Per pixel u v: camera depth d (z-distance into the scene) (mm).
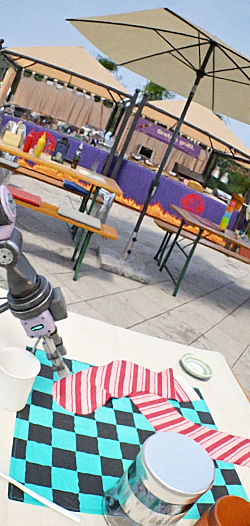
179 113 6964
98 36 3246
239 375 2647
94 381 666
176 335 2869
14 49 5870
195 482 346
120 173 7138
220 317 3694
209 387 818
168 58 3723
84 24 2962
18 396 490
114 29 3068
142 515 347
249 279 6113
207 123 7225
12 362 529
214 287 4652
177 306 3476
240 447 628
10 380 472
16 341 675
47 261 3124
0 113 4986
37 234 3636
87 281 3108
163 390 724
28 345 682
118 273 3569
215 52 3287
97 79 6376
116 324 2621
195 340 2952
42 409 539
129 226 5789
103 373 700
